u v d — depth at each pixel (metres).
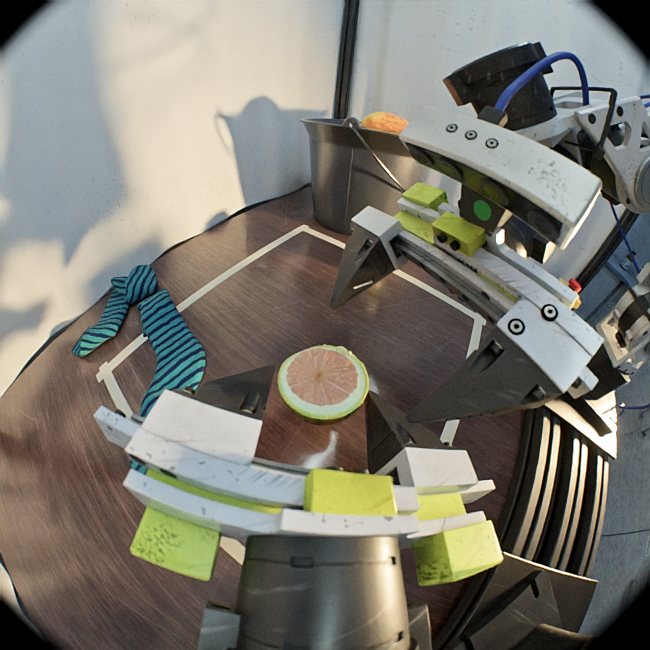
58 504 0.115
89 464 0.162
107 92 0.146
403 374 0.279
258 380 0.120
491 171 0.060
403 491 0.071
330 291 0.363
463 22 0.187
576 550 0.085
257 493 0.058
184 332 0.286
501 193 0.064
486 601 0.077
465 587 0.113
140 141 0.250
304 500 0.060
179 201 0.381
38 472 0.126
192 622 0.082
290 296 0.351
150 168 0.296
